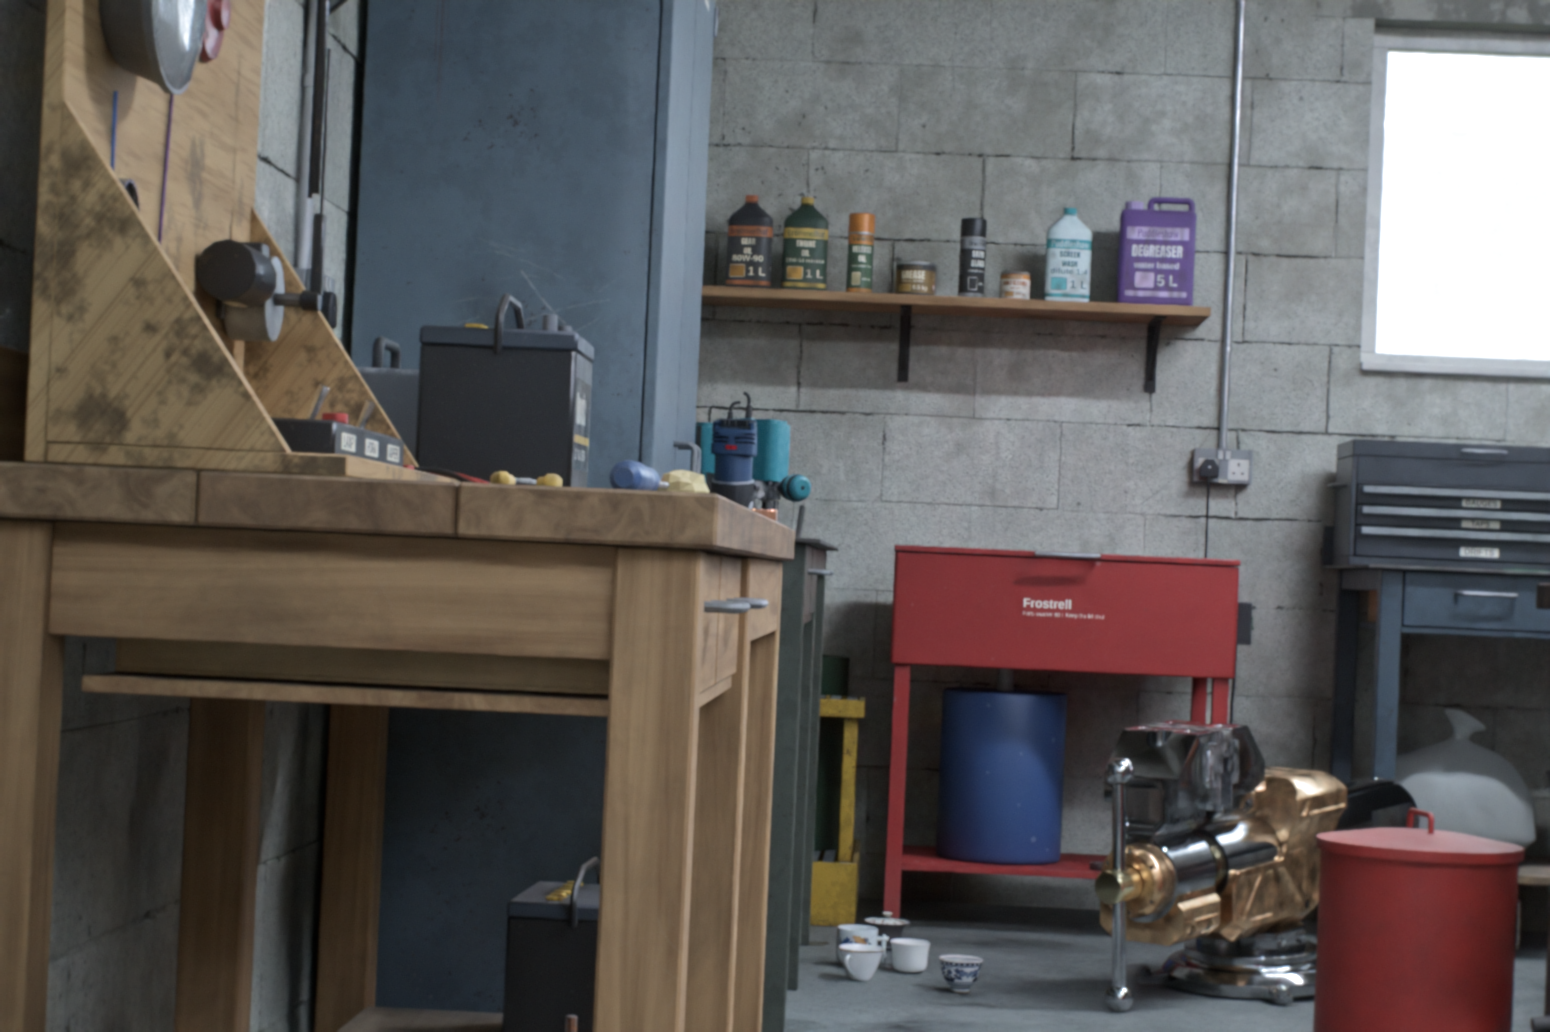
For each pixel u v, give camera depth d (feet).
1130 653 21.823
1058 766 22.422
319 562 7.766
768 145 24.172
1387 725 21.504
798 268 23.581
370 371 11.182
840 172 24.142
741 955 12.820
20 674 7.743
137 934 10.296
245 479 7.644
